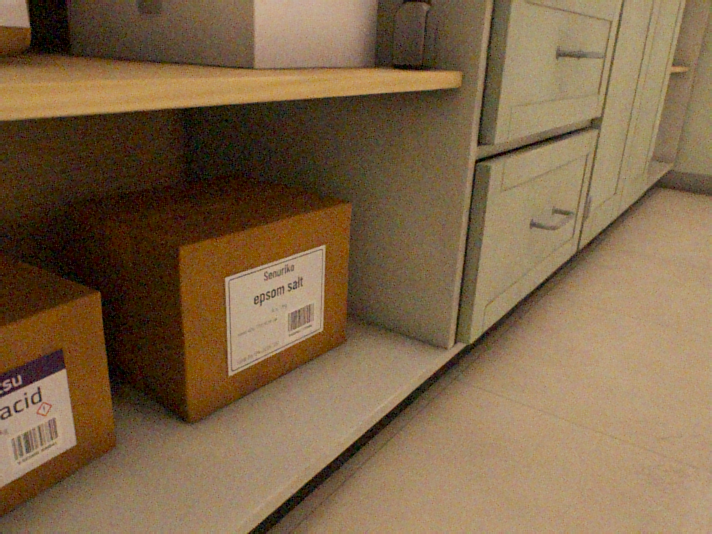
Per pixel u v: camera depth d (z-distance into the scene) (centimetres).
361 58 67.6
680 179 237.8
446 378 95.6
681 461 78.6
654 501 71.3
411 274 81.9
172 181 100.8
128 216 64.9
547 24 78.6
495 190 76.3
